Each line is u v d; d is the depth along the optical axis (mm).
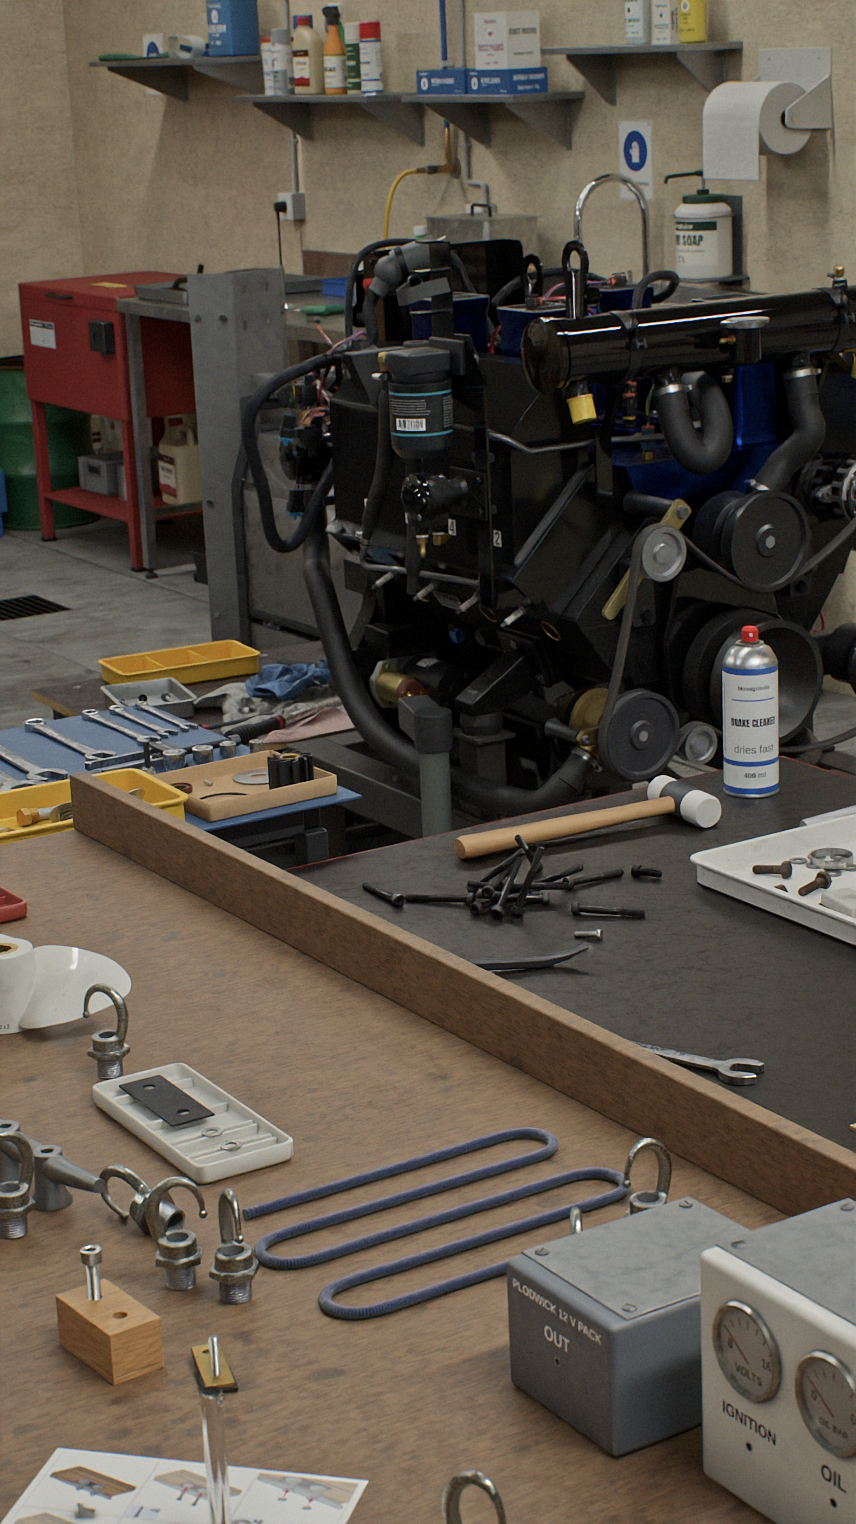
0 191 9861
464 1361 1620
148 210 9548
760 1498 1434
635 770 4000
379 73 7764
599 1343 1491
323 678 5046
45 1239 1811
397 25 7916
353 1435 1541
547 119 7222
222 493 6404
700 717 4126
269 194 8768
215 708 5032
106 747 3252
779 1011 2435
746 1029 2395
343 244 8417
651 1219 1605
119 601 8200
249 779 3065
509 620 4099
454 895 2769
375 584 4418
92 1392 1603
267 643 6249
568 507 4050
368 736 4442
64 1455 1532
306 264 8613
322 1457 1519
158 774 3043
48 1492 1494
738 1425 1440
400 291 3948
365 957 2250
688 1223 1598
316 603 4582
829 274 4171
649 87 6933
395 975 2210
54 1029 2194
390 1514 1458
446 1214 1806
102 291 8572
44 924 2456
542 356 3870
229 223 9042
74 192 10019
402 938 2197
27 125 9864
